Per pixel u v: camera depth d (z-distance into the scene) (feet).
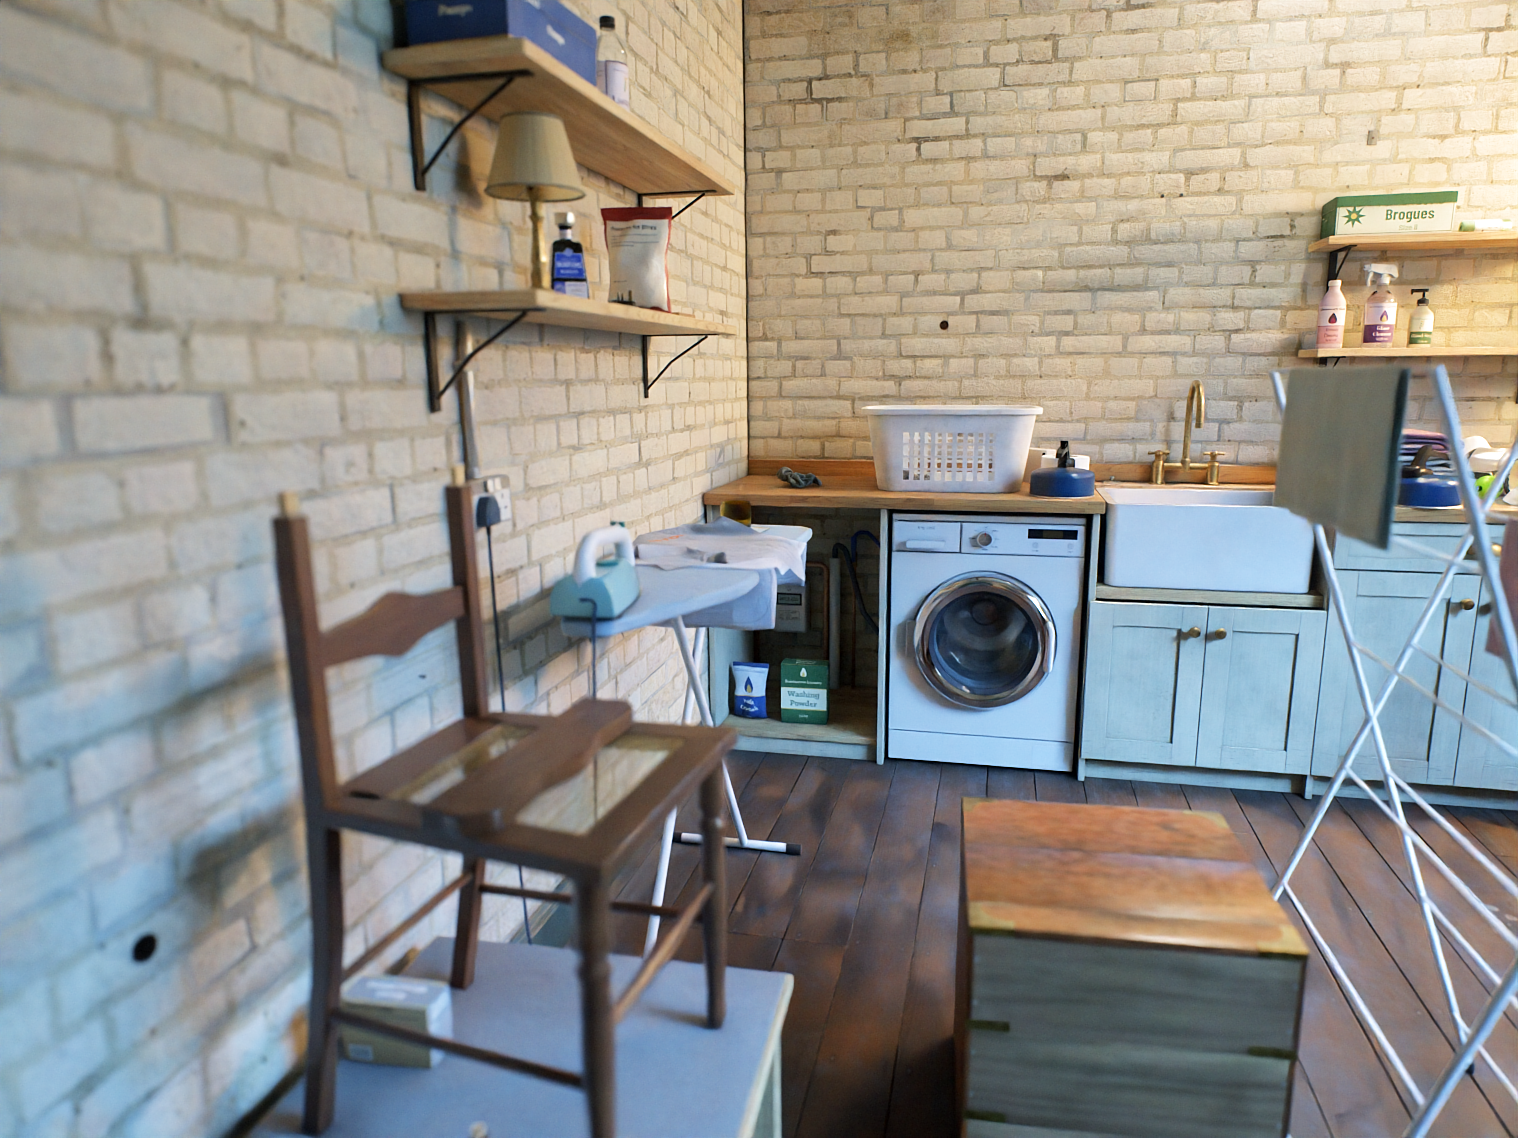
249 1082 4.298
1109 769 10.384
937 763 10.843
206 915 4.029
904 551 10.409
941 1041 6.311
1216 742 9.894
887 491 10.578
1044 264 11.260
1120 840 5.451
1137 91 10.709
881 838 9.094
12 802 3.199
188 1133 3.983
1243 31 10.375
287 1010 4.525
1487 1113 5.649
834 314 11.910
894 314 11.747
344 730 4.860
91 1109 3.527
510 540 6.449
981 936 4.626
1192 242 10.879
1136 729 10.076
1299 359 10.853
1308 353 10.453
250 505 4.188
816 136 11.544
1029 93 10.957
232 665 4.128
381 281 5.014
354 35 4.734
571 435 7.315
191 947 3.971
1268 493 10.748
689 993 4.908
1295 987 4.424
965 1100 4.809
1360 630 9.410
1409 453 9.865
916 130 11.290
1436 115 10.132
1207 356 11.065
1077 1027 4.635
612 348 8.039
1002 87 11.009
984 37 10.941
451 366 5.680
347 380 4.784
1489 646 5.179
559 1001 4.851
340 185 4.674
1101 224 11.049
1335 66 10.252
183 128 3.772
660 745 4.233
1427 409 10.662
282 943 4.471
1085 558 10.457
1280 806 9.698
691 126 9.788
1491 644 5.166
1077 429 11.531
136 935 3.696
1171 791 10.064
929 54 11.100
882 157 11.427
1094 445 11.513
